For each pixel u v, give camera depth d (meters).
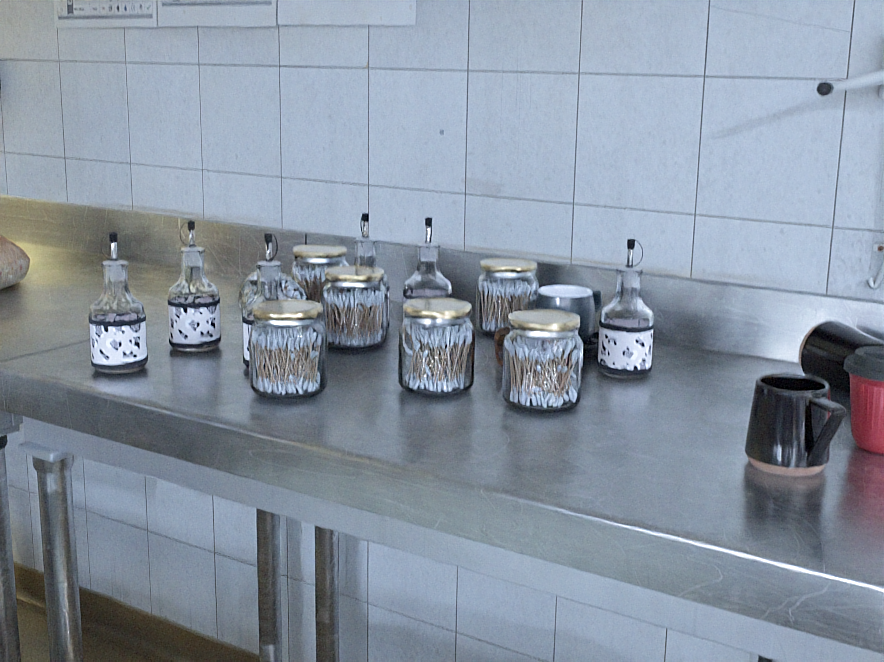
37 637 2.617
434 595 2.093
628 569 1.031
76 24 2.318
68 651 1.595
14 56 2.447
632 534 1.022
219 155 2.179
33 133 2.460
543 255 1.838
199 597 2.448
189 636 2.483
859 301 1.542
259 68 2.086
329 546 2.091
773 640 1.011
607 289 1.743
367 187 2.003
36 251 2.394
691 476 1.159
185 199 2.250
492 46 1.817
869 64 1.517
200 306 1.592
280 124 2.085
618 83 1.714
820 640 0.987
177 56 2.190
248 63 2.097
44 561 1.568
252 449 1.263
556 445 1.245
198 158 2.210
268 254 1.499
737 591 0.977
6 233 2.510
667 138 1.688
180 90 2.203
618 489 1.120
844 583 0.925
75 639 1.599
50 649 1.599
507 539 1.098
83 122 2.368
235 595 2.385
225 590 2.399
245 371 1.514
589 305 1.606
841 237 1.579
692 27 1.637
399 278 1.952
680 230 1.704
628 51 1.696
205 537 2.402
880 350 1.255
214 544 2.392
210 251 2.183
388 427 1.296
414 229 1.966
